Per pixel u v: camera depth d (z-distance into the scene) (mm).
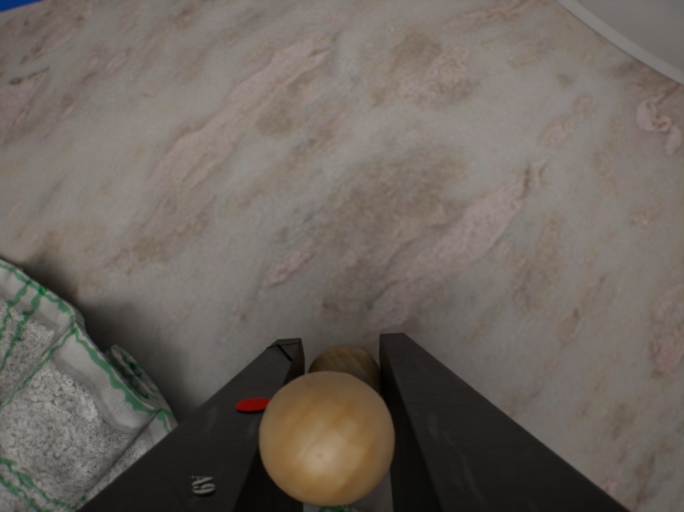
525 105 161
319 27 170
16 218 157
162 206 156
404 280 149
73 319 127
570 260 149
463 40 168
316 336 146
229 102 164
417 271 149
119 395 115
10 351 130
